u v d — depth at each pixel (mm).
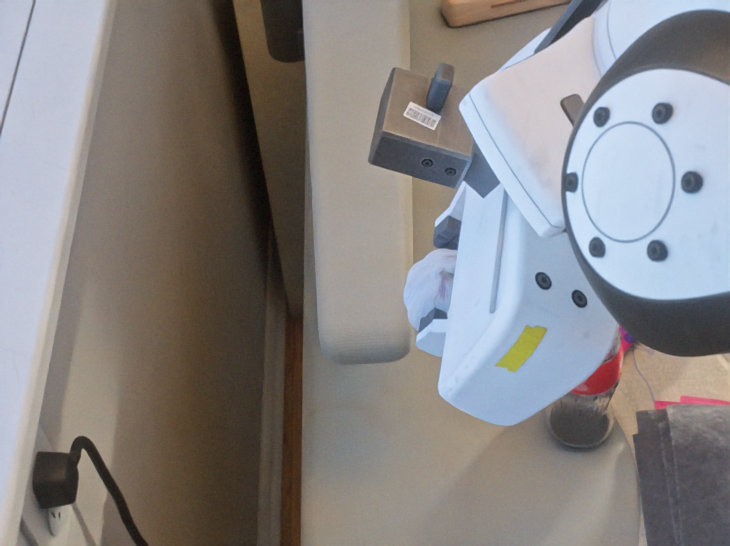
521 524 882
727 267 313
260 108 1807
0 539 561
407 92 517
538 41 587
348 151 917
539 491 900
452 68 506
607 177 335
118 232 1055
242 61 2003
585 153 344
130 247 1098
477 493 902
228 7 1870
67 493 761
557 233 449
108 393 985
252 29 1696
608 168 335
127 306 1071
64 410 858
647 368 966
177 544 1225
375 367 986
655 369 965
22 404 611
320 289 832
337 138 927
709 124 313
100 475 872
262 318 2057
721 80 315
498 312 482
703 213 314
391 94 514
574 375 490
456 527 884
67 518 831
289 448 2005
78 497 880
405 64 988
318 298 834
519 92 446
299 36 1423
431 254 619
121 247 1063
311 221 1103
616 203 333
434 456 926
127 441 1040
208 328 1497
